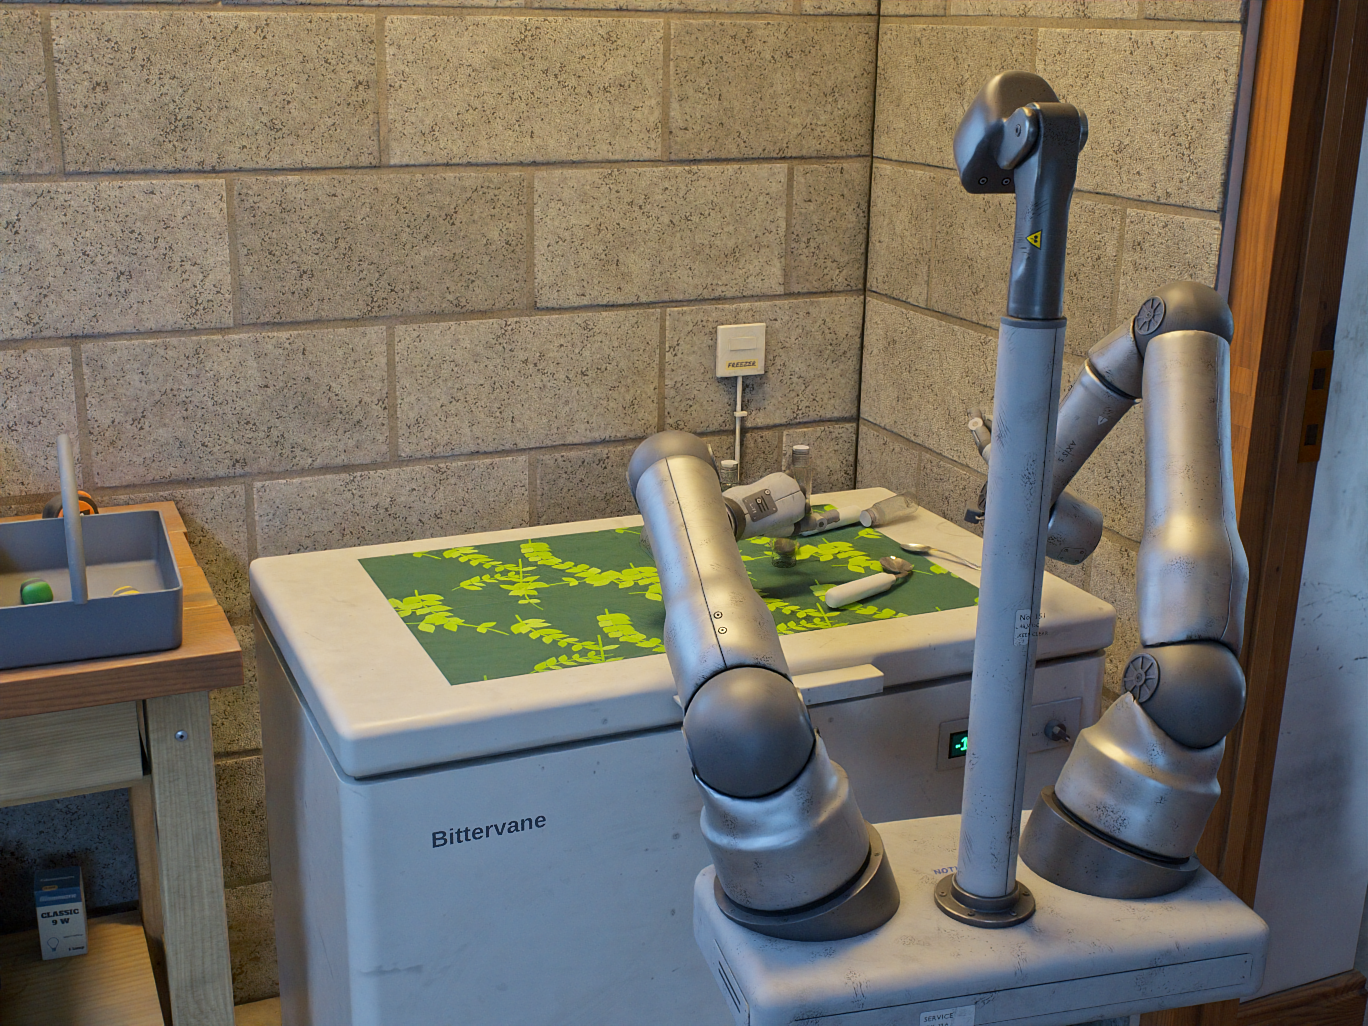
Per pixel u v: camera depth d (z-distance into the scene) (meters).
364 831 1.712
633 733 1.831
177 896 1.891
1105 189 2.113
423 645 1.889
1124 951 1.365
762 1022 1.293
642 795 1.843
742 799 1.350
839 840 1.358
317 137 2.275
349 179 2.311
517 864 1.801
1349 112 1.877
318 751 1.810
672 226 2.538
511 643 1.900
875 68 2.619
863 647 1.917
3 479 2.232
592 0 2.383
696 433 2.663
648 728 1.839
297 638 1.911
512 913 1.816
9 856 2.384
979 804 1.376
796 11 2.523
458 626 1.950
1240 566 1.466
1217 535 1.468
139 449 2.296
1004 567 1.309
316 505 2.428
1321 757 2.279
